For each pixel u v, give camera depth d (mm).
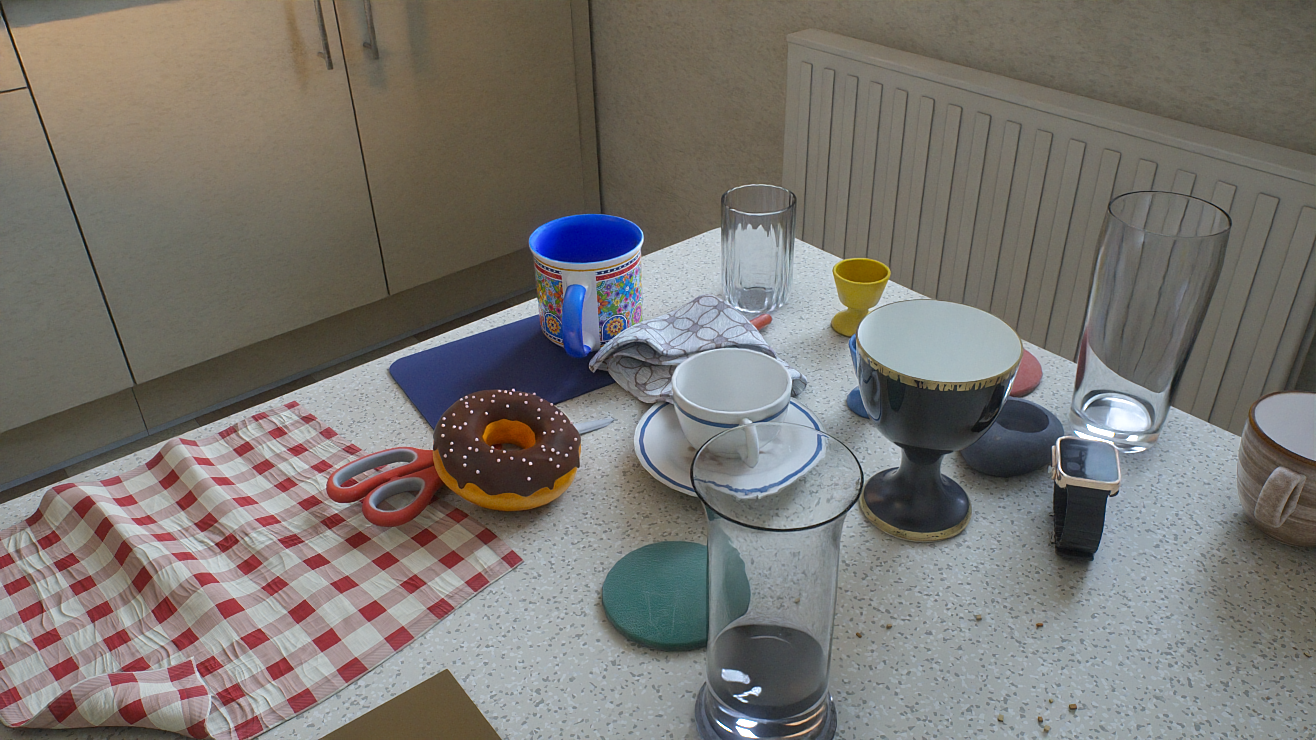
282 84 1899
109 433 2022
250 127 1893
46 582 656
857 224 1753
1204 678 570
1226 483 711
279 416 804
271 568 659
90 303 1838
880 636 602
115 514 691
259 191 1952
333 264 2112
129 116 1755
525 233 2395
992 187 1513
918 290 1699
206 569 653
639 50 2203
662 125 2234
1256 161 1210
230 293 1997
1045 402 798
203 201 1893
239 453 765
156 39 1734
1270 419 674
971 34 1558
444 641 606
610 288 830
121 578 653
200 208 1894
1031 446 715
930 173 1593
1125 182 1349
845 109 1677
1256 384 1305
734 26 1951
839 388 821
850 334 884
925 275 1675
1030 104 1414
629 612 614
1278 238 1223
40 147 1689
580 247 899
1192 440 753
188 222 1891
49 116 1679
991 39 1534
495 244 2353
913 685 571
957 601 624
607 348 815
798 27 1825
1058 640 596
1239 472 661
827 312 924
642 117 2280
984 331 657
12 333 1775
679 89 2145
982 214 1544
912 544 667
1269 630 598
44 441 1948
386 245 2173
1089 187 1391
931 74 1524
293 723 559
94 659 601
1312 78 1220
